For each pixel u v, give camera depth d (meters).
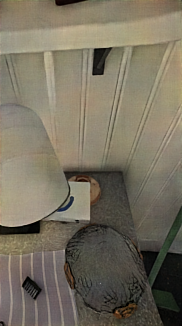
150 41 0.191
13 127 0.154
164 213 0.974
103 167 0.716
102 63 0.391
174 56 0.418
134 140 0.606
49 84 0.476
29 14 0.216
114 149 0.641
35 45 0.198
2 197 0.133
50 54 0.423
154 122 0.550
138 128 0.569
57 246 0.577
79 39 0.192
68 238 0.588
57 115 0.545
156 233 1.178
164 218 1.017
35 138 0.155
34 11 0.221
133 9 0.196
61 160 0.697
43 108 0.529
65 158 0.687
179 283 1.260
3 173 0.137
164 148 0.627
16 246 0.586
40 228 0.614
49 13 0.213
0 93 0.501
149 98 0.494
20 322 0.481
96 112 0.532
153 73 0.445
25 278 0.531
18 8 0.233
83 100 0.505
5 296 0.511
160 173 0.728
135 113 0.530
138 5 0.200
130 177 0.756
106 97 0.496
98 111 0.529
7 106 0.166
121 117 0.542
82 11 0.208
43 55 0.425
